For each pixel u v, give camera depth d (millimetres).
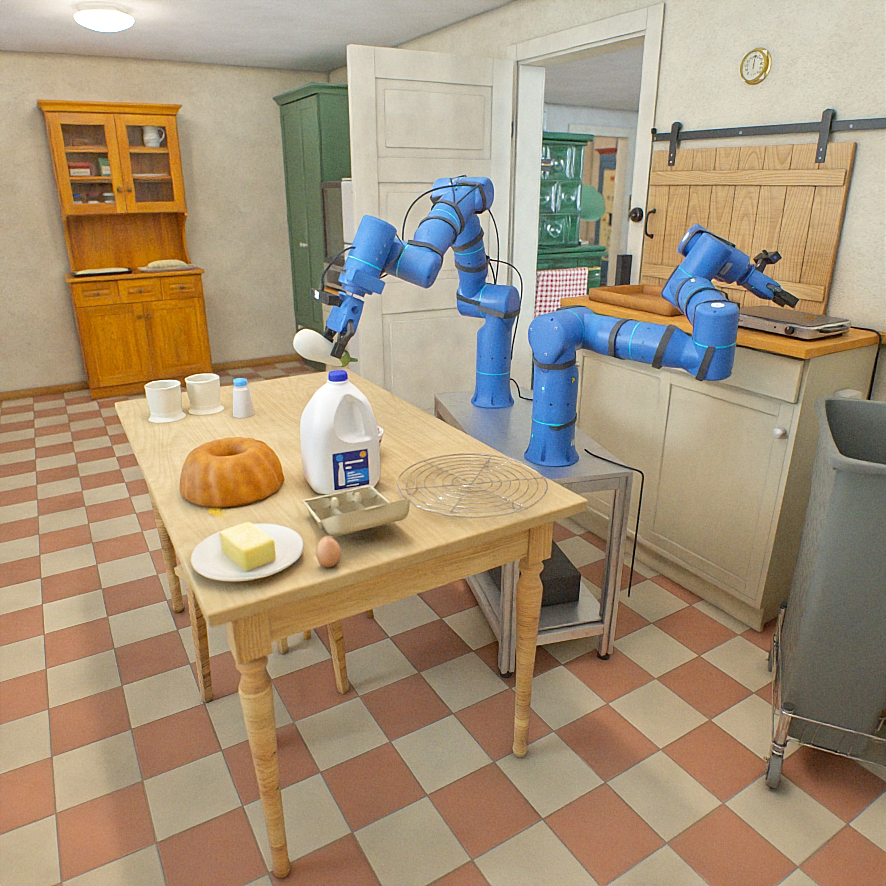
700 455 2244
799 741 1605
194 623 1788
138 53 4262
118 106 4184
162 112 4336
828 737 1555
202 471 1367
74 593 2399
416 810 1557
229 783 1626
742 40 2233
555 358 1758
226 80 4758
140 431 1818
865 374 2031
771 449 2006
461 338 3544
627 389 2509
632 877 1394
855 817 1518
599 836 1489
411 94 3011
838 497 1368
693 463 2276
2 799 1564
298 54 4404
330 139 4429
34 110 4221
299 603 1187
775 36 2132
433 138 3125
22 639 2145
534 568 1489
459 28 3584
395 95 2979
